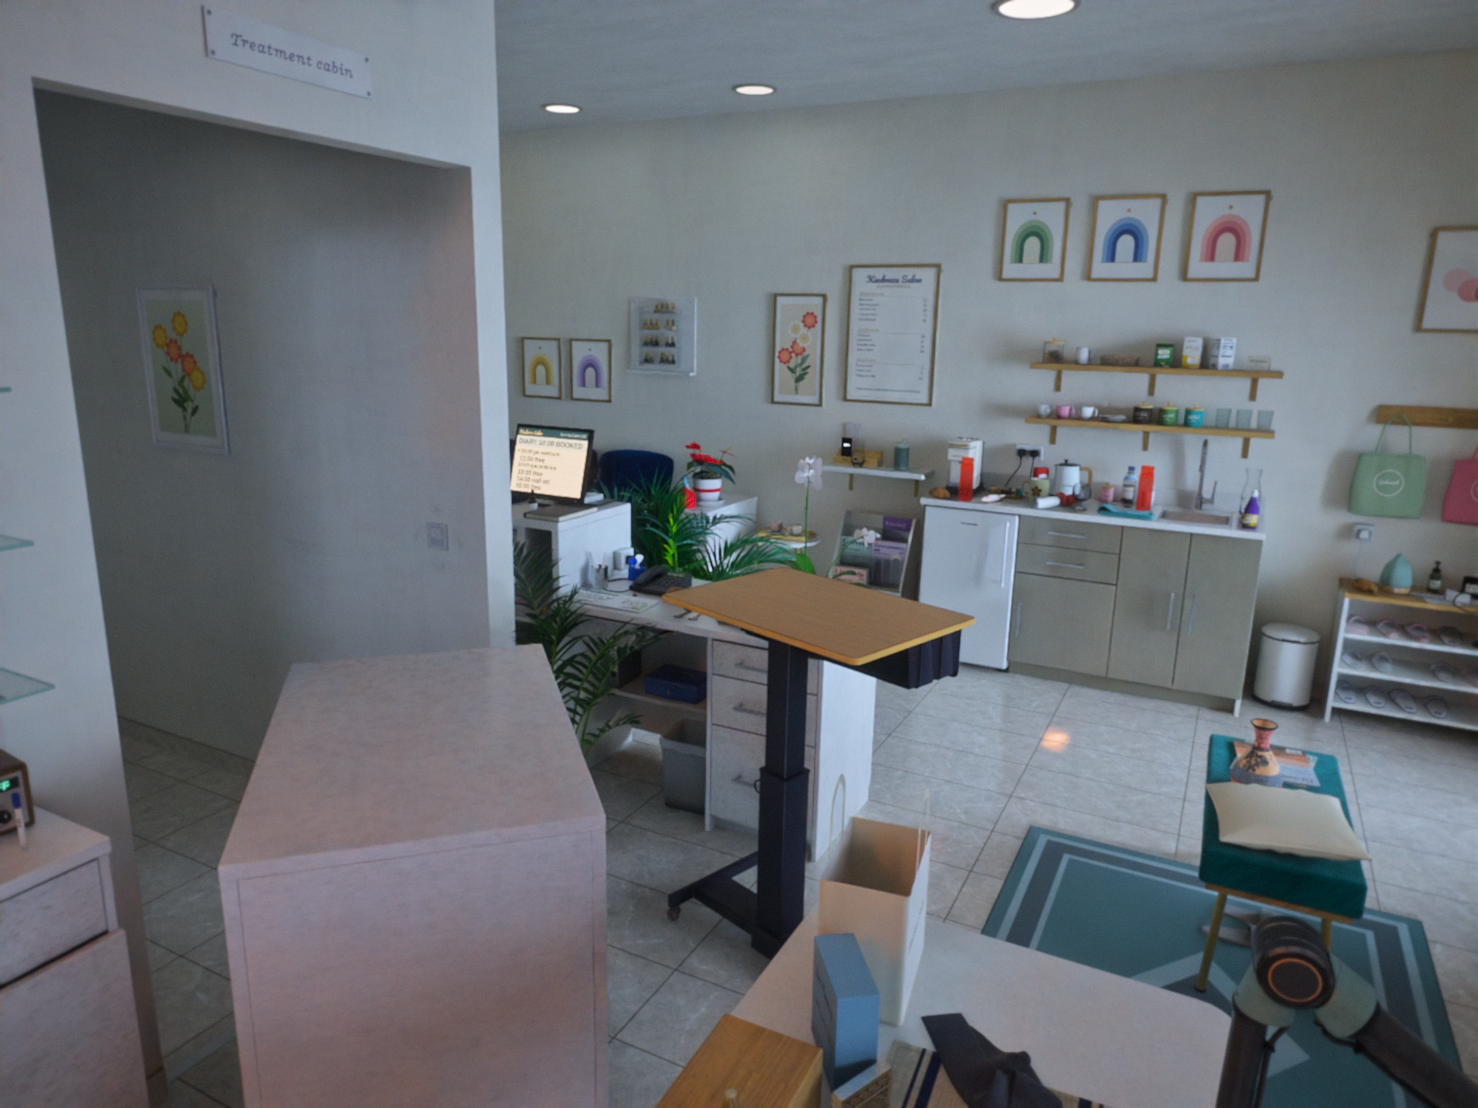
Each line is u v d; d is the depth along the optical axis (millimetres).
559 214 6405
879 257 5476
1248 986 934
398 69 2510
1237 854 2567
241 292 3322
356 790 1800
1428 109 4236
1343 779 4003
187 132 3294
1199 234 4718
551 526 3648
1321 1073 2409
